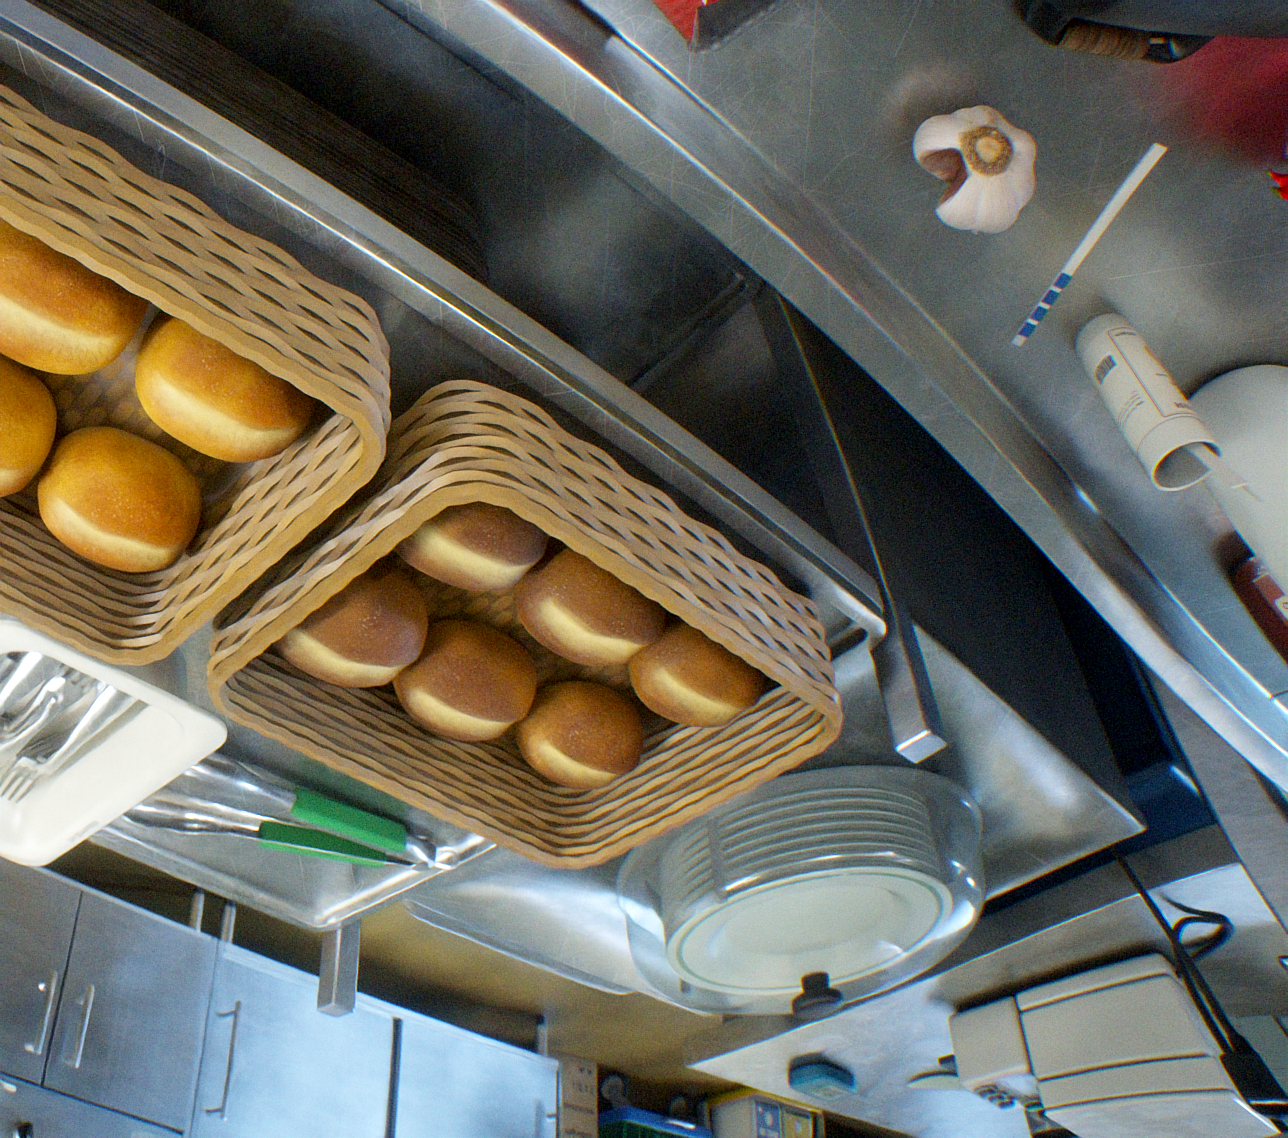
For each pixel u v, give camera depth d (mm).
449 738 696
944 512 802
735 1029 1110
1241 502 418
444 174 815
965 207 391
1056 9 343
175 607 600
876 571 599
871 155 434
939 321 479
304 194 488
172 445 595
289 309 477
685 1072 3428
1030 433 503
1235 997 845
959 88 398
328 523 563
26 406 557
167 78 701
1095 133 388
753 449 828
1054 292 445
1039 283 446
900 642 561
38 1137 2341
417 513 493
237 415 505
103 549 588
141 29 727
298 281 492
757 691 575
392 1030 2940
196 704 765
